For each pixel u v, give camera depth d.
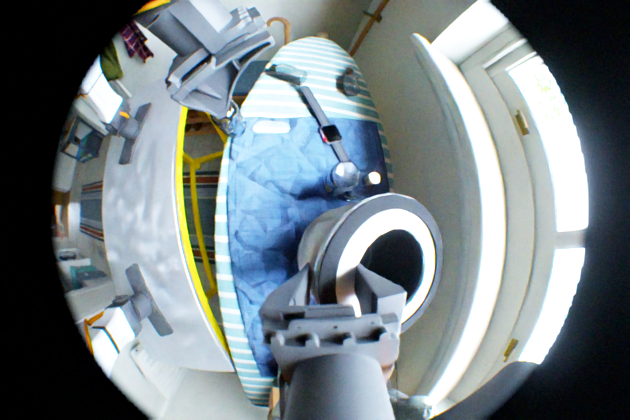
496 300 0.158
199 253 1.003
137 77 0.401
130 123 0.189
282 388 0.068
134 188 0.236
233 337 0.245
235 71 0.105
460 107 0.162
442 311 0.216
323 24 0.510
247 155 0.283
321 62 0.345
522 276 0.115
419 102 0.289
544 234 0.082
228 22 0.056
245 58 0.093
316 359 0.068
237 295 0.257
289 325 0.075
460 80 0.188
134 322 0.120
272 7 0.362
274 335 0.073
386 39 0.338
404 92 0.333
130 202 0.230
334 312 0.084
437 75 0.182
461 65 0.198
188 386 0.412
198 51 0.059
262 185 0.286
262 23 0.069
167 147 0.267
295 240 0.290
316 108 0.311
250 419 0.341
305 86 0.308
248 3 0.295
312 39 0.352
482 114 0.191
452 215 0.234
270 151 0.293
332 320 0.075
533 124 0.078
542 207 0.091
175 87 0.073
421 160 0.312
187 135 0.992
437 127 0.253
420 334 0.250
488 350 0.119
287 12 0.412
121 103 0.115
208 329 0.255
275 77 0.312
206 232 1.032
